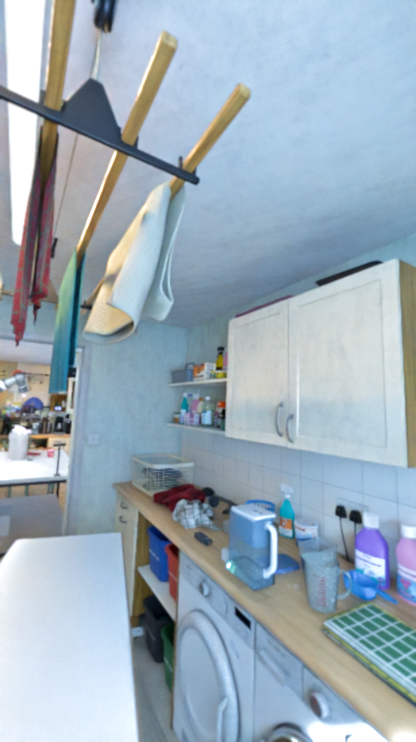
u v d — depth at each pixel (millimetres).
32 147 914
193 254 1605
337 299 1267
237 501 2170
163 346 2980
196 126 872
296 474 1747
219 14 622
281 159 975
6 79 765
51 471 3233
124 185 1119
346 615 993
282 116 833
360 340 1162
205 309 2497
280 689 991
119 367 2747
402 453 993
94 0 604
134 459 2554
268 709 1024
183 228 1374
